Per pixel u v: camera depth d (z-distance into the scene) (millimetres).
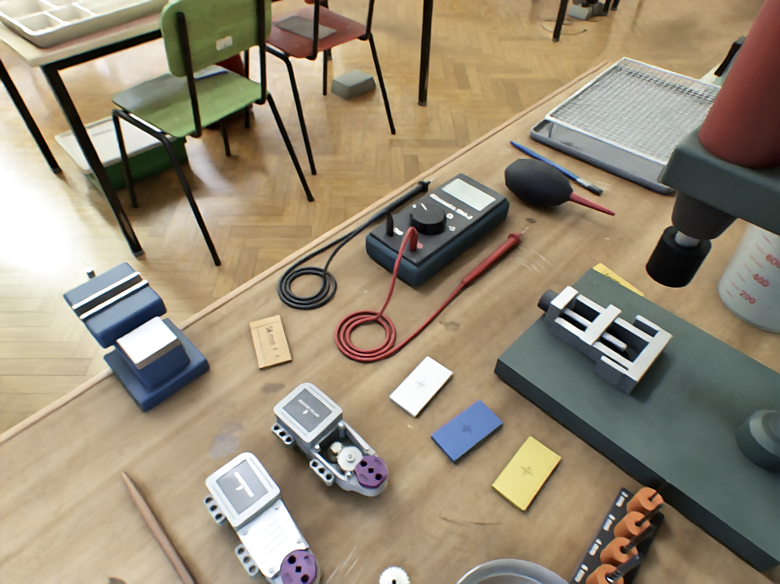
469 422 468
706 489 405
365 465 421
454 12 3388
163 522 413
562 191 648
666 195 701
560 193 649
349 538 406
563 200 656
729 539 395
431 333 542
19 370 1520
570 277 597
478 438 458
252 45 1530
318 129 2418
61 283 1754
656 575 390
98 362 1541
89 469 442
